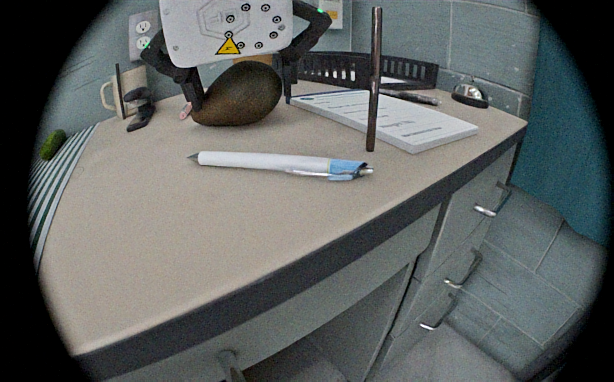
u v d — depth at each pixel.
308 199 0.154
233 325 0.109
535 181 0.421
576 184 0.334
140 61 0.425
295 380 0.694
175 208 0.145
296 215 0.141
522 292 0.552
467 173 0.214
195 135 0.255
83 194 0.160
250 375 0.697
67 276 0.089
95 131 0.351
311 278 0.129
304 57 0.514
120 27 0.343
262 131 0.254
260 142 0.229
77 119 0.374
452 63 0.530
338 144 0.224
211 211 0.143
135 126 0.300
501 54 0.413
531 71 0.371
